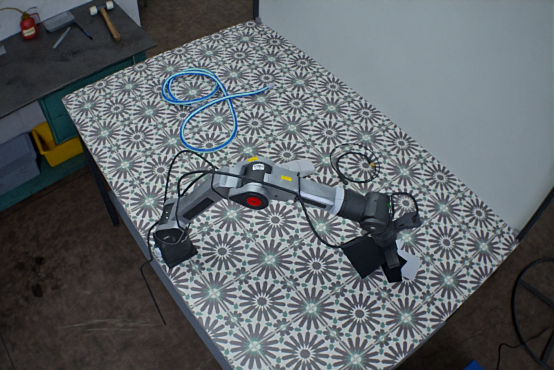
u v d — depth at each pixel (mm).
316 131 1475
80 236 2158
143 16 3441
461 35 1098
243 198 900
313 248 1205
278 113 1524
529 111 1022
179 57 1716
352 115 1529
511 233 1234
